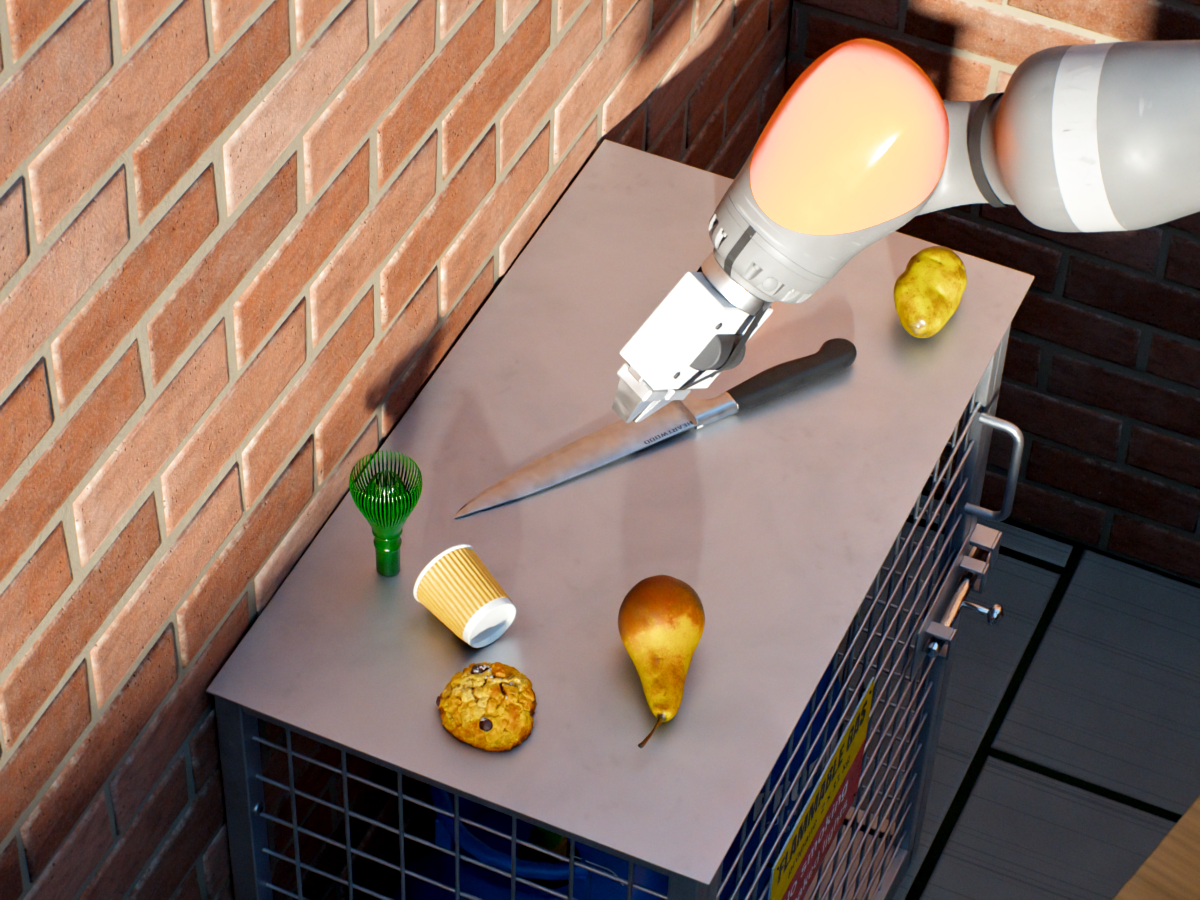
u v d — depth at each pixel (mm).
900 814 3240
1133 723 3492
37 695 2083
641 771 2321
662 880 2737
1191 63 2092
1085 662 3556
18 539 1980
